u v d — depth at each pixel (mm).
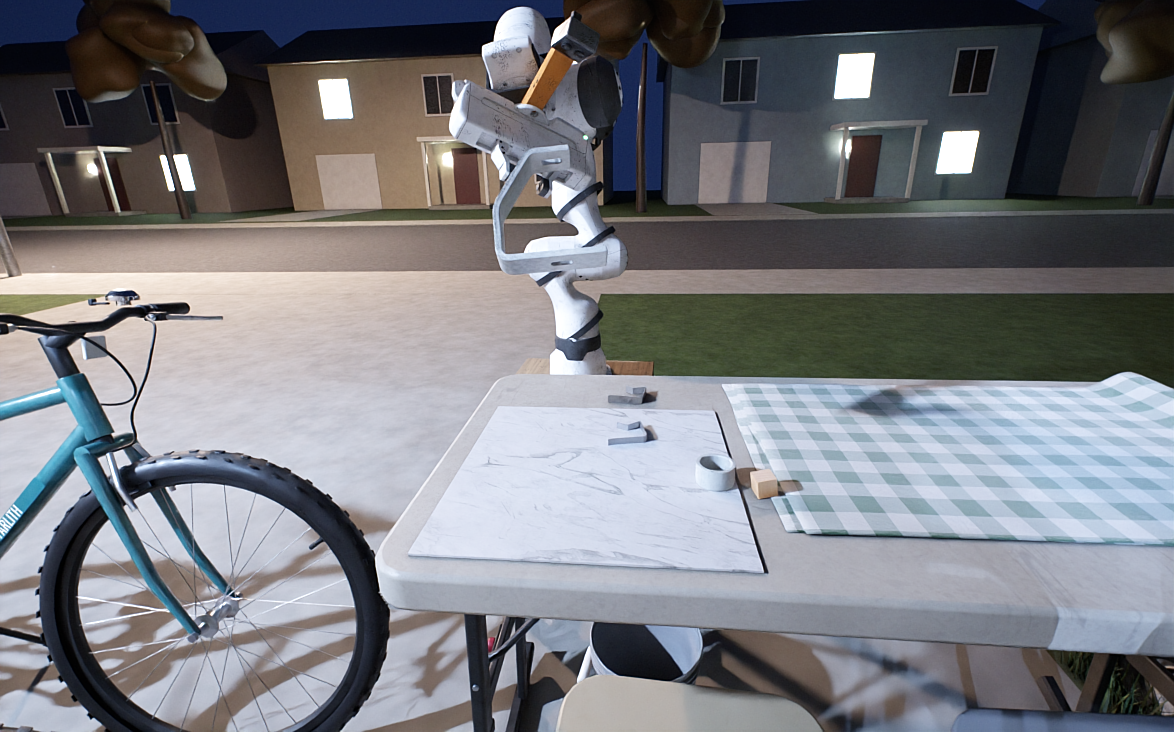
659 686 749
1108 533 591
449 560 578
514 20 762
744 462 759
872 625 518
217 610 1052
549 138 724
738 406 932
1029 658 1301
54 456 994
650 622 544
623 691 744
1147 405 877
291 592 1565
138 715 1079
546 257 625
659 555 573
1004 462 736
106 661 1352
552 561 570
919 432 825
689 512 644
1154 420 841
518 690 1180
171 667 1331
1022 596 512
